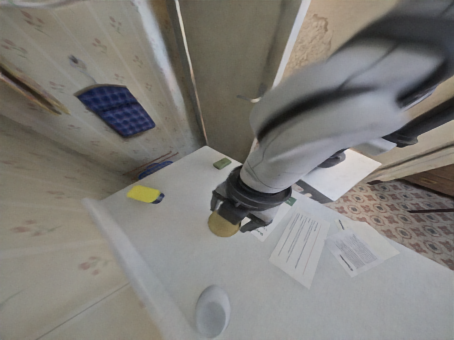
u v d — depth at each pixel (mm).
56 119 568
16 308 124
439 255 951
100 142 752
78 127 638
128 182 908
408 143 317
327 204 1227
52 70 475
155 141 1016
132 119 712
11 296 128
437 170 1125
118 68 590
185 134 1195
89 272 199
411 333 221
